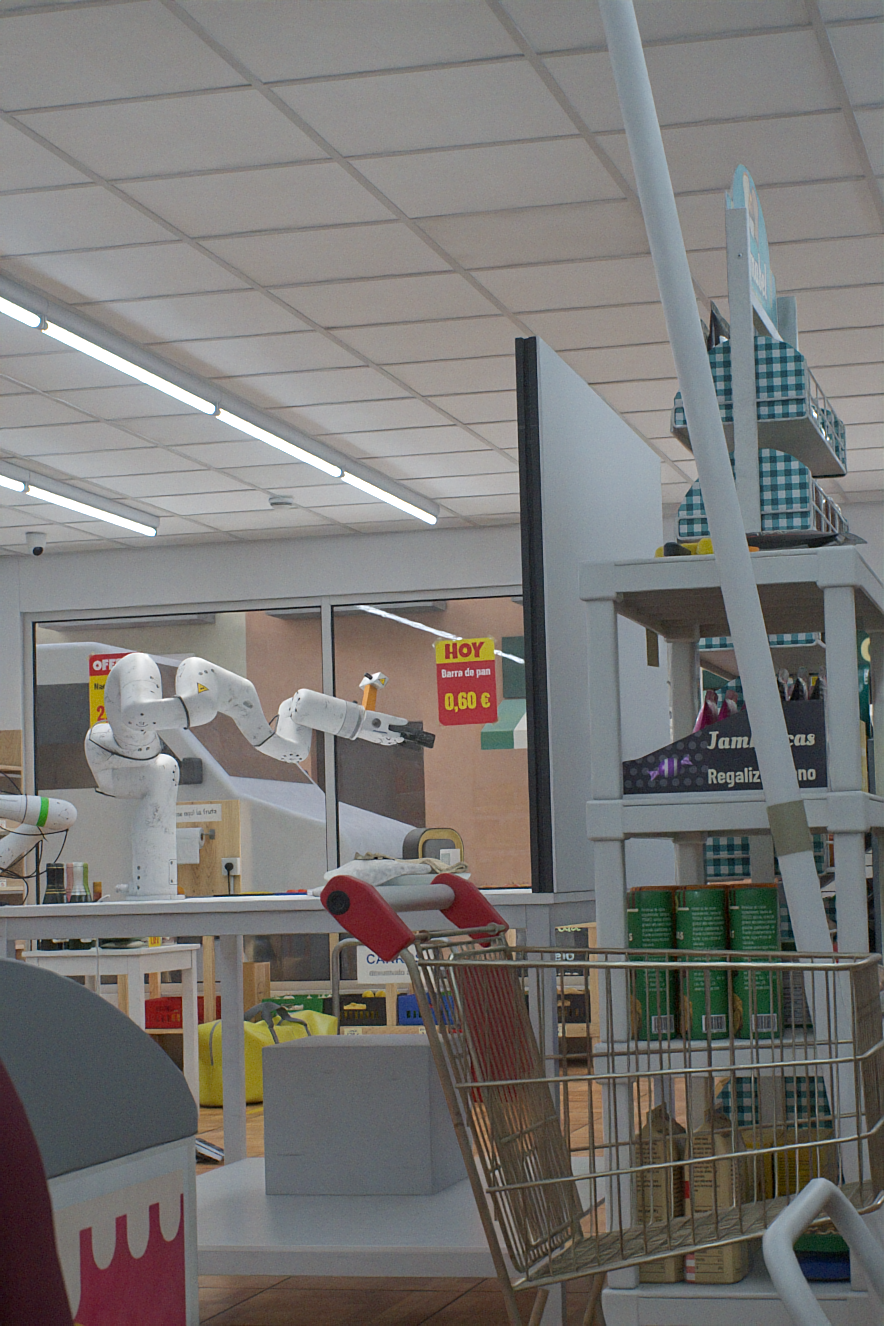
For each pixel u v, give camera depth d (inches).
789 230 271.16
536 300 301.19
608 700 127.68
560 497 186.19
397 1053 208.71
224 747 640.38
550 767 178.66
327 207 256.82
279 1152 210.39
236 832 499.99
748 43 209.36
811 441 171.69
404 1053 208.57
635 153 125.37
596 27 204.50
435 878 116.66
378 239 270.36
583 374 346.73
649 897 128.40
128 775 215.49
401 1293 215.28
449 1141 213.61
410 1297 213.09
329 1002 475.49
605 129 232.41
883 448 413.71
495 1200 100.02
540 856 178.71
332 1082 209.79
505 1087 105.37
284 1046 211.70
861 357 340.20
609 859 127.06
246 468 417.16
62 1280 41.61
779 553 125.87
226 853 500.18
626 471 216.31
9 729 514.58
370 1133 208.73
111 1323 81.80
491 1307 207.00
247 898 209.40
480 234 269.46
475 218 262.83
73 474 418.08
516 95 221.62
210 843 501.15
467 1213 195.29
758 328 172.82
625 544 213.98
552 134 233.55
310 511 466.23
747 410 161.68
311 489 441.57
